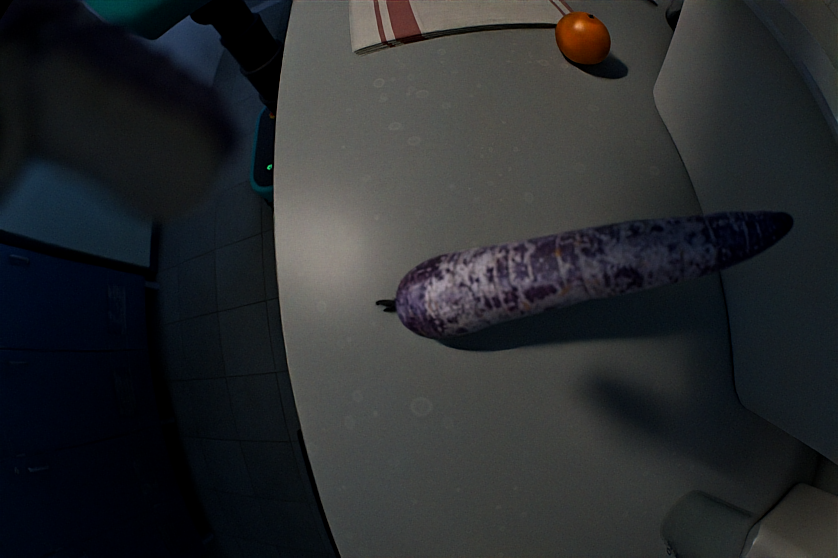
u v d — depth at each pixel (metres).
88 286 0.757
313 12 0.248
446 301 0.144
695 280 0.177
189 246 1.256
